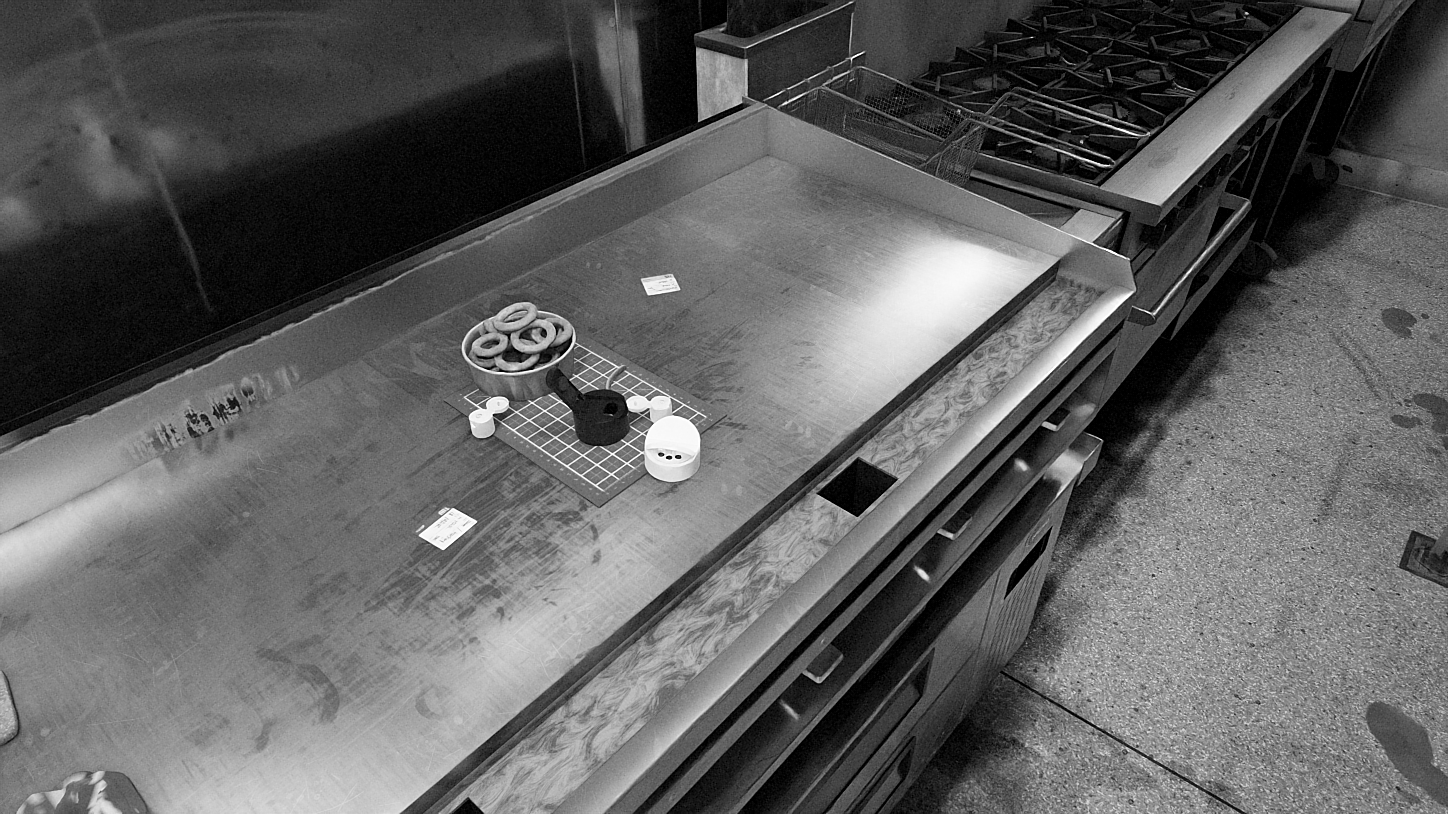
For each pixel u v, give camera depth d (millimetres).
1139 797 1829
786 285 1444
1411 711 1975
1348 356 2950
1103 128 2068
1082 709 1980
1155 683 2029
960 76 2326
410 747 839
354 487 1101
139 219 1249
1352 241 3513
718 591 1028
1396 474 2532
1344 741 1921
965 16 2467
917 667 1361
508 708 868
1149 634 2129
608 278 1464
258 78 1296
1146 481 2518
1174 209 1956
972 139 1866
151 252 1277
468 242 1363
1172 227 1975
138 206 1242
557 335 1258
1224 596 2212
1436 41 3475
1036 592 1817
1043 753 1902
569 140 1787
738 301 1409
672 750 852
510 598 969
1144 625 2148
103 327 1268
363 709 869
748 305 1400
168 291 1315
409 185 1550
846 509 1241
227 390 1177
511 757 876
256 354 1186
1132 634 2129
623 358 1293
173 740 848
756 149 1787
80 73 1135
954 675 1577
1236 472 2543
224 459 1141
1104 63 2416
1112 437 2659
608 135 1863
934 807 1815
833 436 1165
